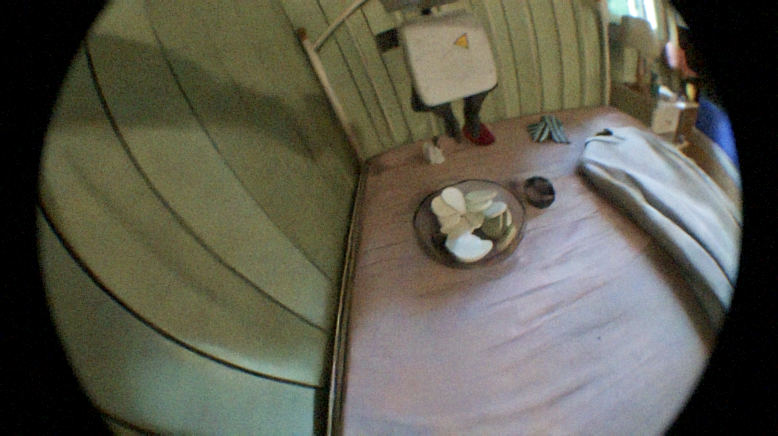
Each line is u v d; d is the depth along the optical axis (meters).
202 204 0.225
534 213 0.379
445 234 0.417
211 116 0.249
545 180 0.364
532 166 0.475
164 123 0.161
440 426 0.185
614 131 0.373
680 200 0.153
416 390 0.237
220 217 0.254
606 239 0.262
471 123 0.257
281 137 0.447
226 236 0.258
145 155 0.136
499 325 0.265
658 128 0.372
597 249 0.262
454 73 0.190
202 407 0.112
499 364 0.224
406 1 0.125
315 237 0.503
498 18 0.511
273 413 0.202
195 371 0.134
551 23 0.463
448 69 0.186
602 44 0.432
